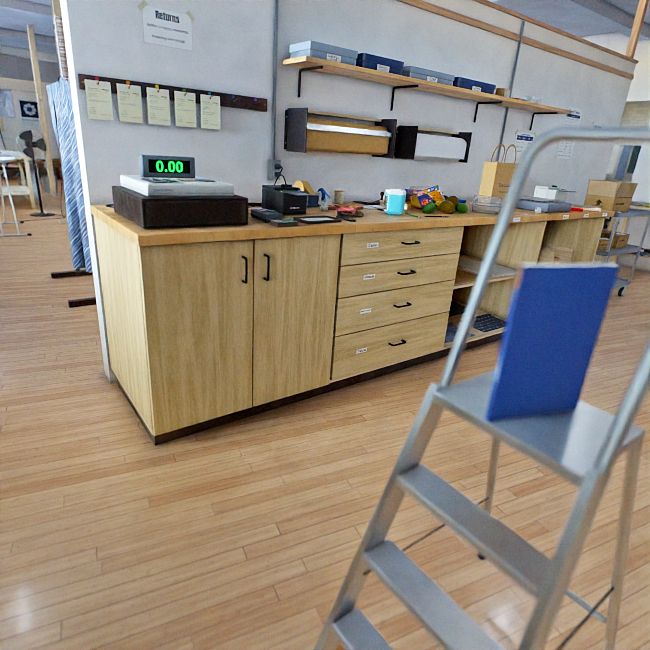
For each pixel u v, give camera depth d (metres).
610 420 0.888
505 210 0.903
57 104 3.493
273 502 1.701
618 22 5.092
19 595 1.298
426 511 1.711
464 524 0.876
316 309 2.156
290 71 2.447
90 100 1.943
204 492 1.725
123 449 1.927
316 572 1.434
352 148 2.651
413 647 1.237
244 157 2.453
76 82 1.916
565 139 0.837
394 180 3.135
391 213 2.459
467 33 3.090
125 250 1.742
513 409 0.861
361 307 2.328
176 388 1.854
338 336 2.303
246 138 2.425
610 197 4.133
